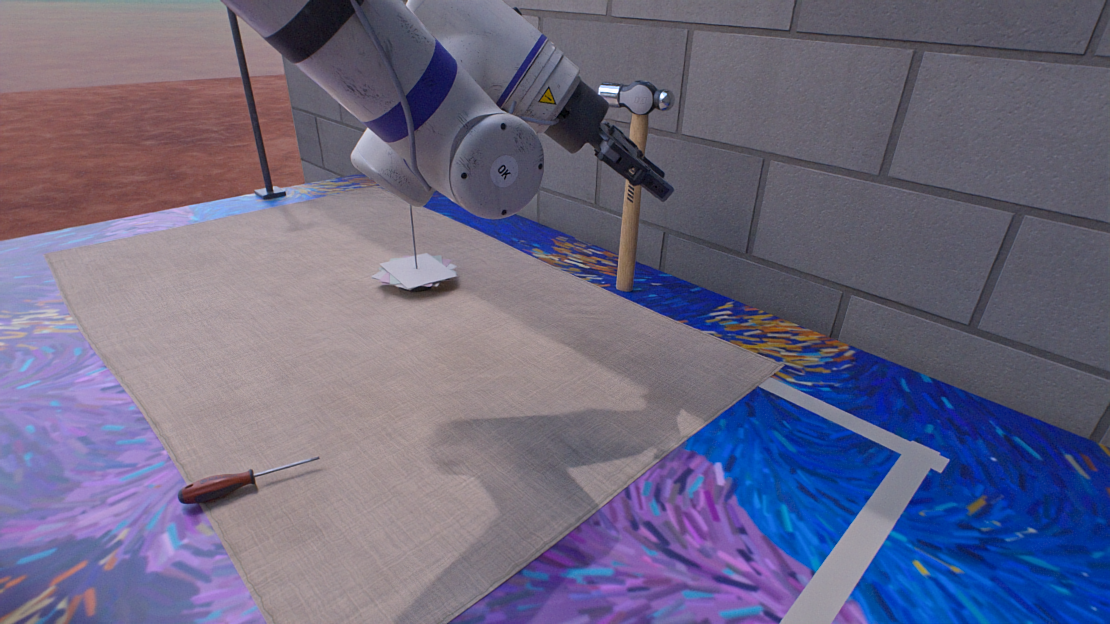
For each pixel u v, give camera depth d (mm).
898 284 1031
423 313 1081
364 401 854
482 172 557
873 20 925
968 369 1001
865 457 786
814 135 1045
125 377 886
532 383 904
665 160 1271
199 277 1179
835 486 738
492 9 661
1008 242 905
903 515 701
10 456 740
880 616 587
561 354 977
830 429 833
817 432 827
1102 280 843
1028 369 941
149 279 1165
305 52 462
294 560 620
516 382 905
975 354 986
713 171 1202
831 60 986
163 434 781
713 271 1283
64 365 910
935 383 939
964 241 942
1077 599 610
